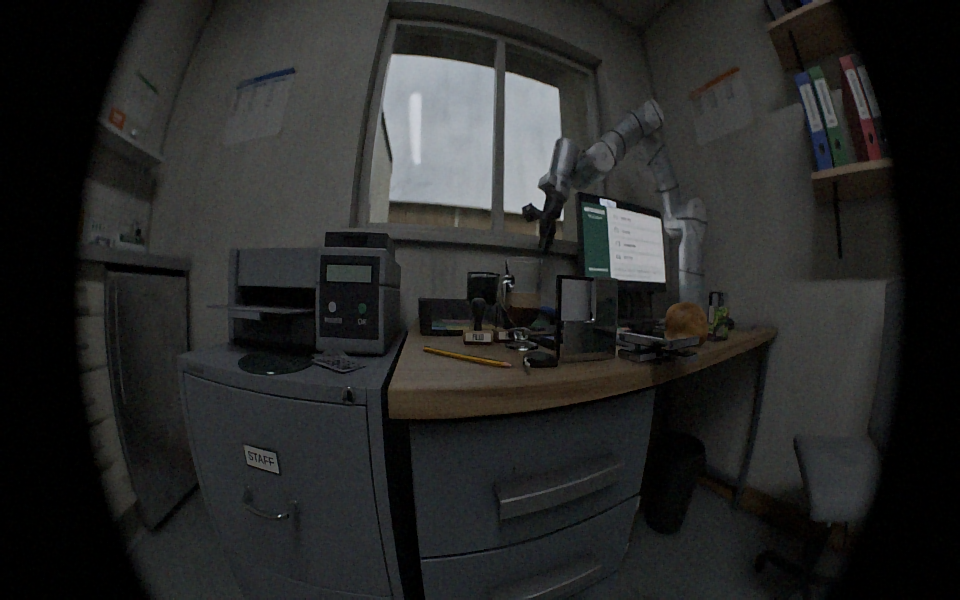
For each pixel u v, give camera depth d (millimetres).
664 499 776
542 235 893
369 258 480
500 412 274
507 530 302
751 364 778
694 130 1078
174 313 506
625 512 365
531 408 284
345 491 312
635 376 330
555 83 2818
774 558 260
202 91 568
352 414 320
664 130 1313
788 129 475
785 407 547
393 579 328
